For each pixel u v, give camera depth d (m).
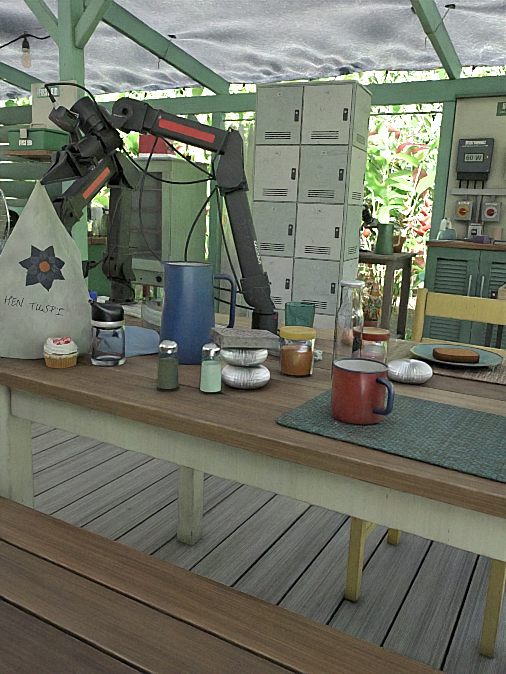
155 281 4.866
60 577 0.966
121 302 1.741
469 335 3.825
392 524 0.815
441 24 3.516
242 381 1.032
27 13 3.946
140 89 5.482
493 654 1.449
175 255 4.807
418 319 1.803
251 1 3.444
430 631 1.537
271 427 0.873
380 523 0.823
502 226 4.018
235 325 1.622
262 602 0.926
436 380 1.162
